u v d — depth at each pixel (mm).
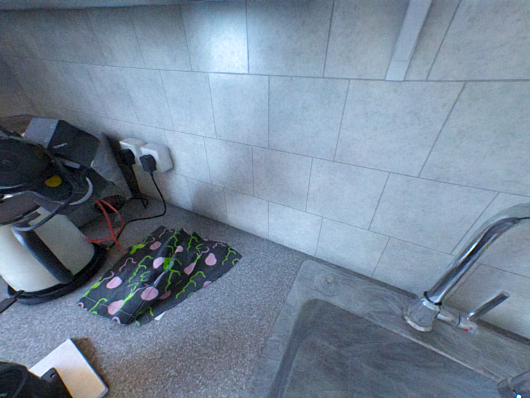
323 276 562
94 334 469
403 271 513
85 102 750
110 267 605
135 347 447
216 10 404
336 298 521
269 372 407
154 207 825
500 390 230
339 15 328
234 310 503
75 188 340
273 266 601
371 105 368
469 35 285
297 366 558
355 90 367
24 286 508
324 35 348
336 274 575
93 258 597
